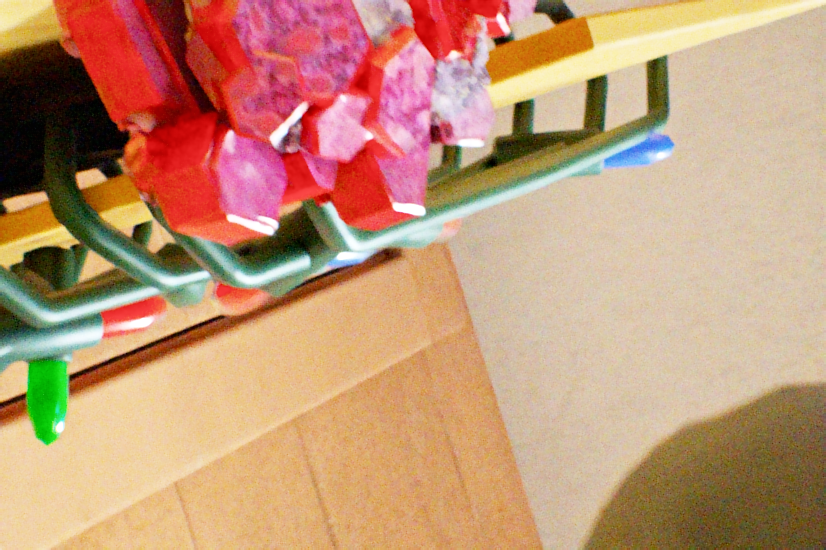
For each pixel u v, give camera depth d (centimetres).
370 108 13.4
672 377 120.3
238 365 94.8
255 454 97.1
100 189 20.4
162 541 88.0
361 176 13.8
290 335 100.0
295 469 100.2
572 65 19.8
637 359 120.9
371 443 108.1
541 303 122.6
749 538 7.2
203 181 12.9
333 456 103.9
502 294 123.5
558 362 122.8
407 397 113.5
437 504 113.6
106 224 20.4
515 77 18.1
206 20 12.9
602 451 122.7
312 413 103.1
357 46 13.3
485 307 124.0
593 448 122.8
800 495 7.3
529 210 122.0
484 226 123.2
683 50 117.0
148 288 23.3
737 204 117.2
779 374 117.9
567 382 122.8
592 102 31.5
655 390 120.8
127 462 84.6
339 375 103.5
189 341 94.1
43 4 17.8
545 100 120.5
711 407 119.7
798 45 114.5
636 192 119.4
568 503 124.0
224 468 94.3
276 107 12.9
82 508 81.0
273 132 12.9
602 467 122.8
